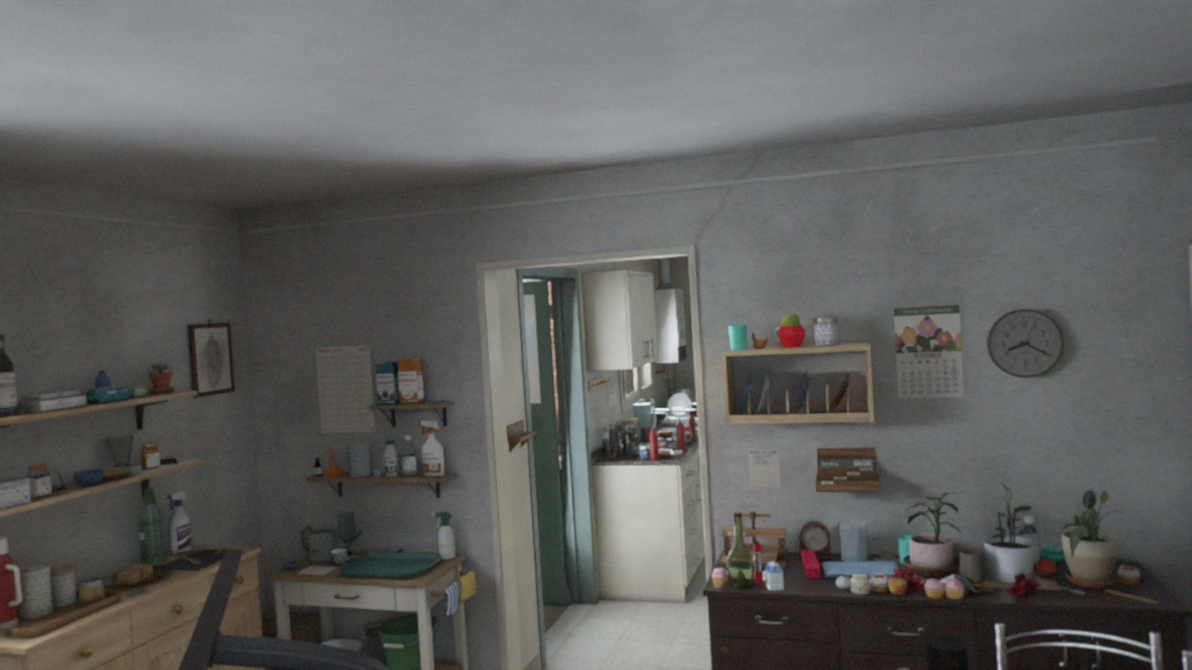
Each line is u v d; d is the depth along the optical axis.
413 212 3.953
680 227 3.583
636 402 6.513
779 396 3.493
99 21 1.627
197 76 2.013
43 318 3.185
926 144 3.283
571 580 5.309
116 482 3.213
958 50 2.180
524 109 2.532
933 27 1.976
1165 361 3.078
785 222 3.454
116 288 3.510
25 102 2.144
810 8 1.795
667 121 2.816
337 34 1.780
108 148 2.719
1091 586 2.861
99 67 1.903
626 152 3.335
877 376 3.376
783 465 3.501
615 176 3.657
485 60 2.023
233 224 4.203
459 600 3.761
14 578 3.026
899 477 3.368
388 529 4.070
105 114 2.305
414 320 3.977
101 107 2.233
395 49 1.901
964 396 3.284
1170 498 3.093
